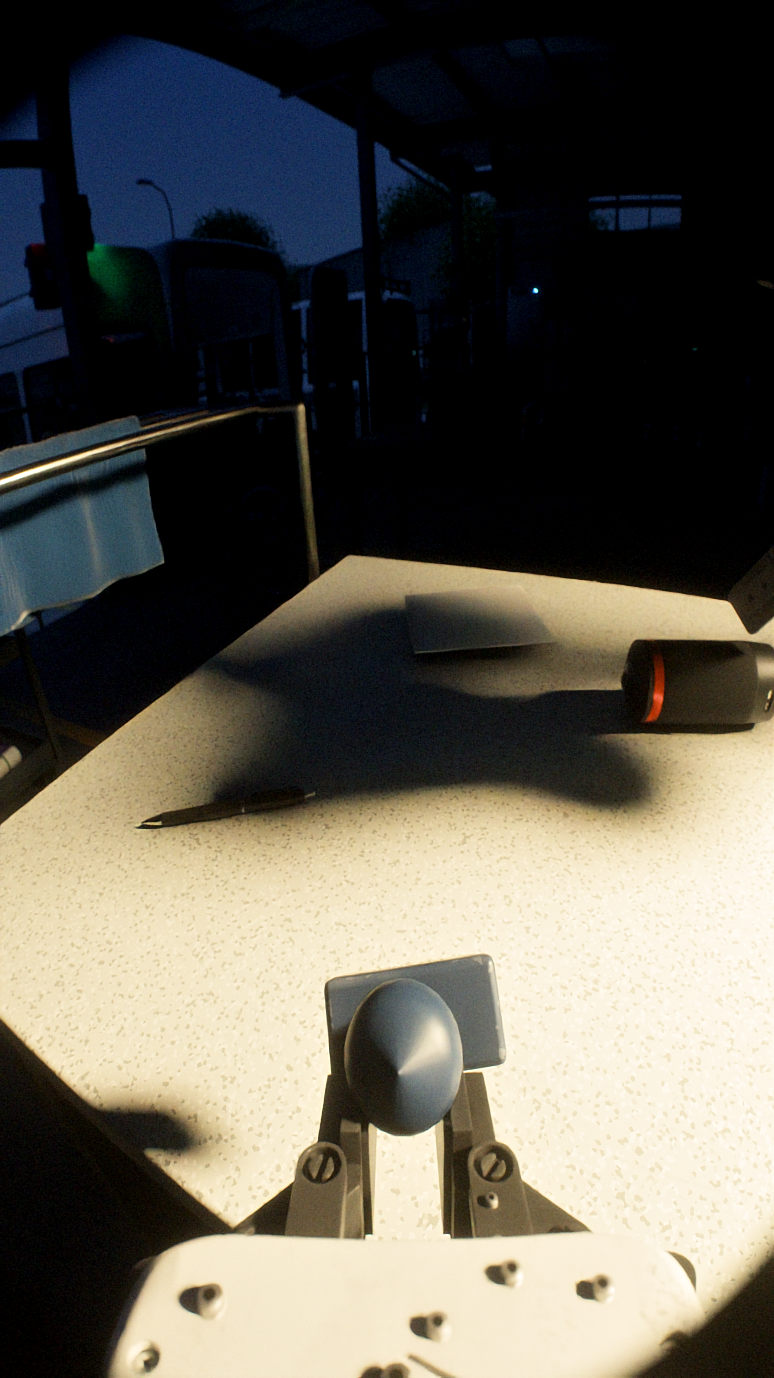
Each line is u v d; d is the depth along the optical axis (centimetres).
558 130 532.3
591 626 63.1
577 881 34.4
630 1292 7.2
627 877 34.2
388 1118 12.1
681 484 515.2
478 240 1597.7
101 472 70.5
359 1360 6.7
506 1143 23.1
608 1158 22.0
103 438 70.0
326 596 77.1
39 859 39.4
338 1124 13.4
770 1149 20.8
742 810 37.6
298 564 392.2
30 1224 91.3
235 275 537.3
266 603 336.4
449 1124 12.4
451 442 235.7
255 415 83.0
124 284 353.0
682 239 919.4
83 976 31.3
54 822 42.7
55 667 289.0
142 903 35.6
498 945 31.3
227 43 480.4
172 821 41.0
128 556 76.3
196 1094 25.7
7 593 60.4
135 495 76.3
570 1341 6.6
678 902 32.2
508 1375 6.3
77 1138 47.8
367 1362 6.6
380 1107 12.2
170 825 41.6
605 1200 20.7
